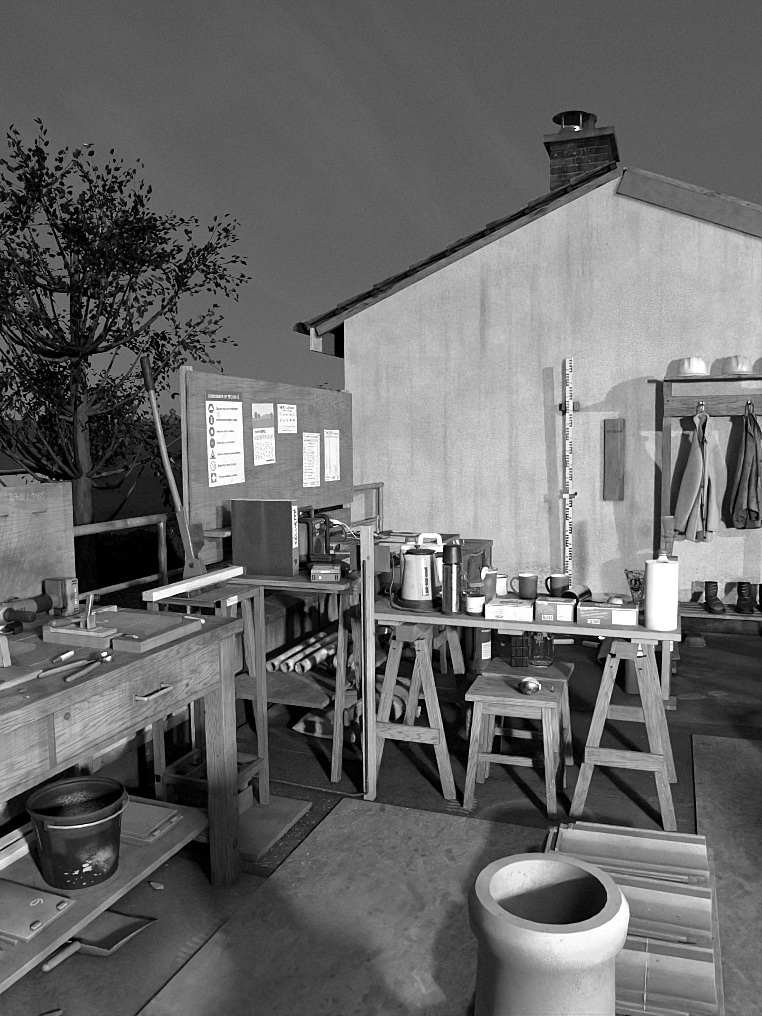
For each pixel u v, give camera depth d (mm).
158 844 2246
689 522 5290
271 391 3870
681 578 5633
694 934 1847
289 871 2480
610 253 5631
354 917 2229
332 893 2353
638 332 5607
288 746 3554
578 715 3917
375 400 6372
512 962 912
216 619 2400
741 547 5470
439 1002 1868
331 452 4560
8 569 2366
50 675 1808
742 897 2276
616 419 5688
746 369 5049
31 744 1629
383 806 2934
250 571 3281
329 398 4522
